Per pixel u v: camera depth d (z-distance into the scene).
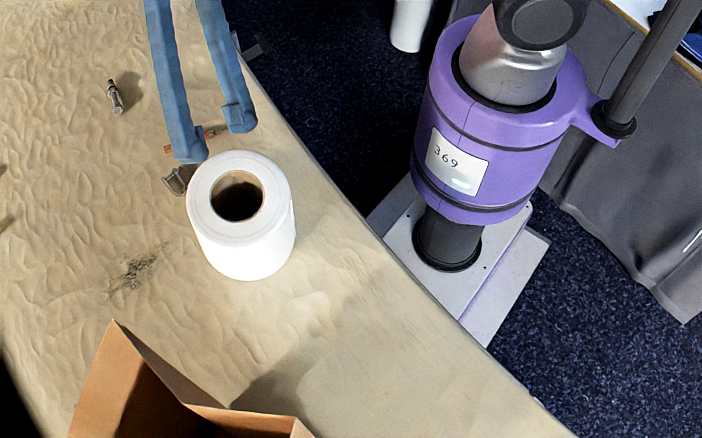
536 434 0.672
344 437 0.573
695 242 1.666
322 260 0.725
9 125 0.572
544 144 0.993
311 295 0.684
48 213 0.542
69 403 0.406
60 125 0.633
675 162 1.603
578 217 1.941
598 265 1.887
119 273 0.561
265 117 0.836
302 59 1.987
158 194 0.665
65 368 0.431
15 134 0.571
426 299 0.751
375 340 0.680
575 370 1.594
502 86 0.896
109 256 0.566
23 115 0.599
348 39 2.146
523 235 1.704
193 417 0.419
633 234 1.823
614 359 1.664
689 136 1.538
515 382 0.718
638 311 1.817
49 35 0.712
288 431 0.346
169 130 0.542
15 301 0.433
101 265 0.551
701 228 1.628
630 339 1.733
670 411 1.596
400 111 2.011
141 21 0.840
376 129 1.916
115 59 0.763
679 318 1.809
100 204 0.603
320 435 0.562
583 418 1.493
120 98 0.725
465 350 0.721
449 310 1.342
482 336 1.434
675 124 1.550
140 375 0.316
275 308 0.648
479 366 0.712
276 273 0.682
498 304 1.517
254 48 1.093
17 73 0.630
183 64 0.827
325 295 0.693
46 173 0.574
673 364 1.719
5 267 0.449
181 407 0.392
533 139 0.962
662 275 1.807
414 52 2.236
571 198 1.917
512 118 0.919
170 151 0.709
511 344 1.582
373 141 1.878
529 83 0.901
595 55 1.616
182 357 0.540
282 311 0.650
